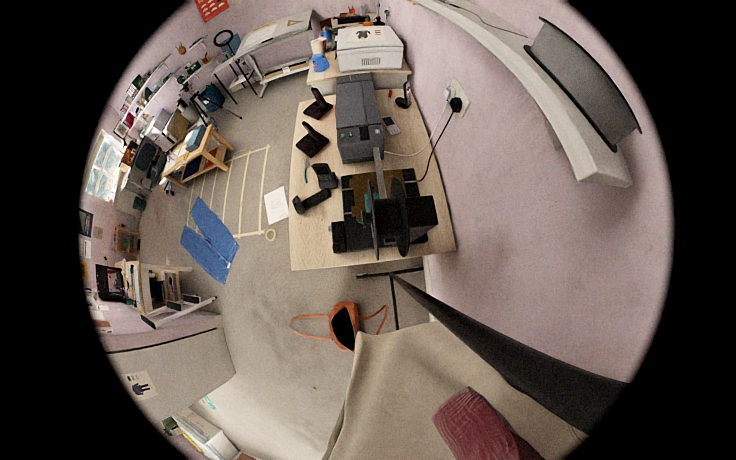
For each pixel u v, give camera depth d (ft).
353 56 2.229
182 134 5.379
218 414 2.825
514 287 1.240
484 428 0.209
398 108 2.826
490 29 0.264
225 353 3.527
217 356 3.139
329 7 3.197
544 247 0.901
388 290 4.190
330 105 2.767
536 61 0.220
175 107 4.322
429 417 0.717
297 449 2.806
